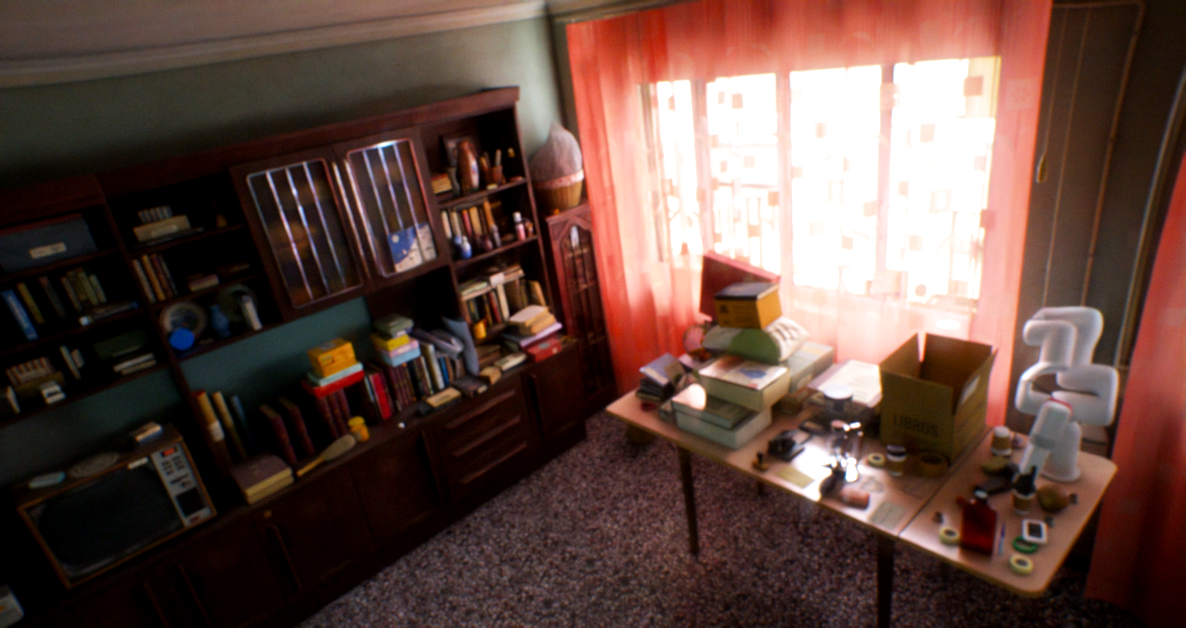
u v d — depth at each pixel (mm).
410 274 3455
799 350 3107
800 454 2712
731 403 2865
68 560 2647
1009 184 2393
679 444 2925
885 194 3028
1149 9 2142
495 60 3864
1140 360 2330
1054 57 2332
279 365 3418
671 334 4104
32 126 2631
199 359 3173
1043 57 2215
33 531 2540
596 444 4325
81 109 2710
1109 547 2648
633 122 3730
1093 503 2256
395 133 3253
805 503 3548
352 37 3305
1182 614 2505
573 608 3143
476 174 3684
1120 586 2696
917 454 2534
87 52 2563
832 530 3346
